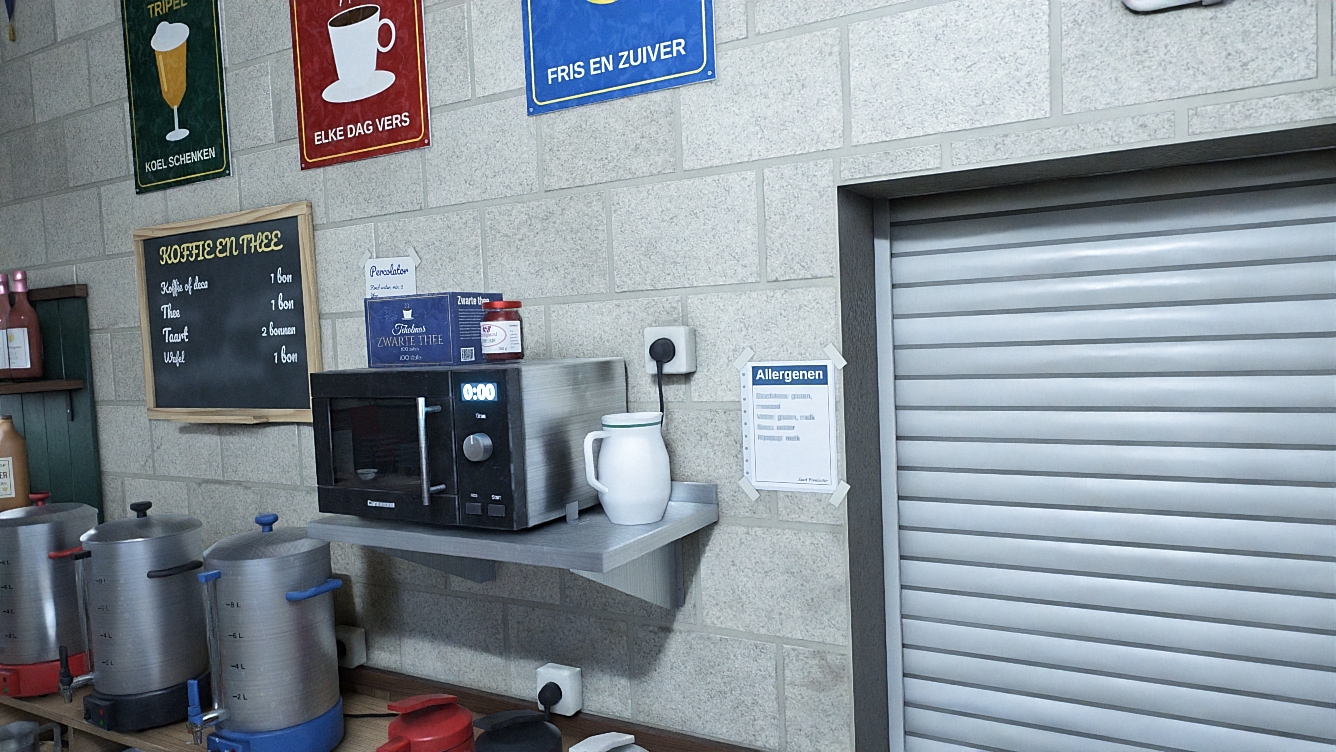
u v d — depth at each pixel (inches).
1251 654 53.47
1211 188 52.84
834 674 57.35
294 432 82.22
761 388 58.34
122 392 95.78
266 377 83.00
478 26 68.01
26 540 79.56
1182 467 54.52
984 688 61.59
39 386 94.32
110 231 94.75
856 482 57.91
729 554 60.53
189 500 91.30
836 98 54.55
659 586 60.47
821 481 56.73
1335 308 50.23
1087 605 57.93
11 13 101.35
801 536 57.82
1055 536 58.59
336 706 67.79
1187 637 55.04
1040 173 53.82
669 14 59.57
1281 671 52.77
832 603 57.08
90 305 97.68
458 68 69.29
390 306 60.95
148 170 90.16
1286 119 43.53
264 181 81.70
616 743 55.20
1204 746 55.03
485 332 56.74
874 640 61.01
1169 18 45.64
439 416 54.42
